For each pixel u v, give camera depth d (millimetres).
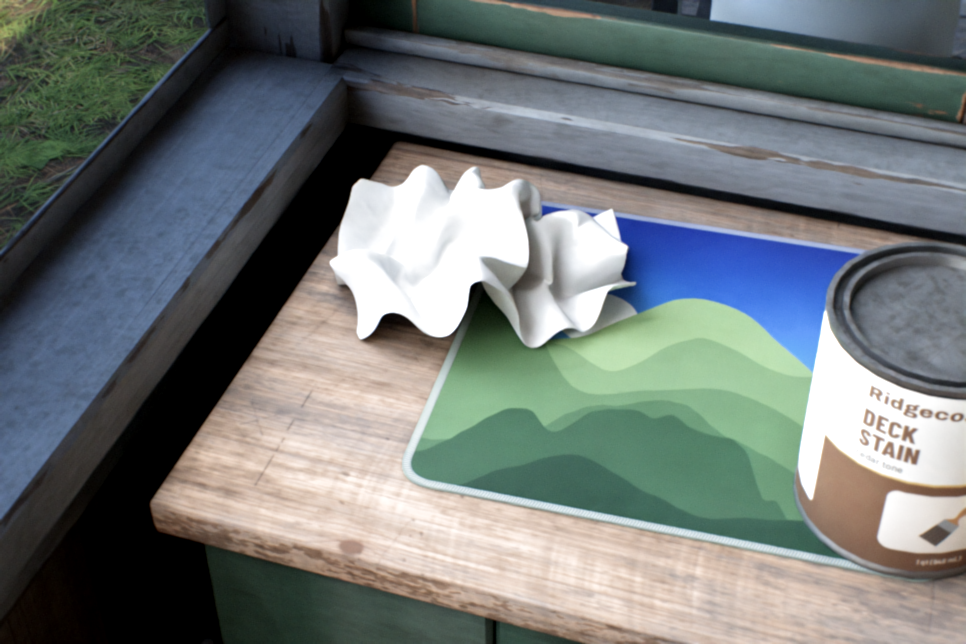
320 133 1005
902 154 957
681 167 986
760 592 750
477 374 870
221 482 809
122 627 1076
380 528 784
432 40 1042
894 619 736
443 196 941
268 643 858
